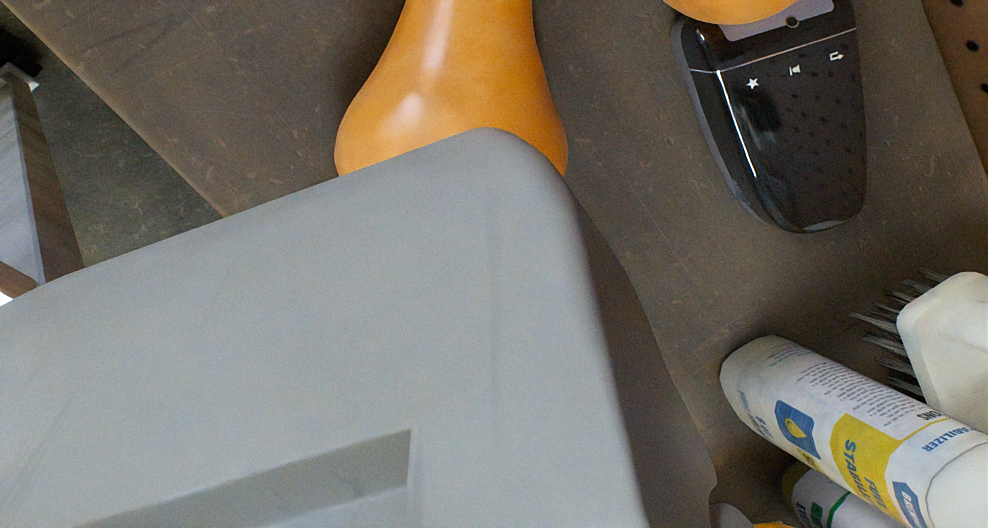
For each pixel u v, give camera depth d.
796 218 0.397
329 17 0.314
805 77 0.365
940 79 0.423
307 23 0.312
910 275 0.467
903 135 0.429
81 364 0.094
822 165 0.388
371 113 0.289
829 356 0.469
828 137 0.382
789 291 0.441
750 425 0.453
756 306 0.437
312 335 0.080
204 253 0.109
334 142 0.332
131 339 0.094
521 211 0.085
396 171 0.110
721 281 0.423
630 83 0.366
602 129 0.370
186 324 0.092
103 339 0.097
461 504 0.055
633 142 0.377
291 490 0.067
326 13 0.313
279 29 0.310
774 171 0.380
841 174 0.394
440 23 0.291
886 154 0.429
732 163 0.382
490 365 0.066
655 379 0.076
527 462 0.056
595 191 0.380
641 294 0.410
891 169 0.434
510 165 0.095
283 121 0.322
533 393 0.062
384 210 0.098
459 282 0.078
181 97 0.307
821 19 0.359
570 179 0.373
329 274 0.089
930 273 0.460
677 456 0.067
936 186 0.449
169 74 0.303
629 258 0.399
